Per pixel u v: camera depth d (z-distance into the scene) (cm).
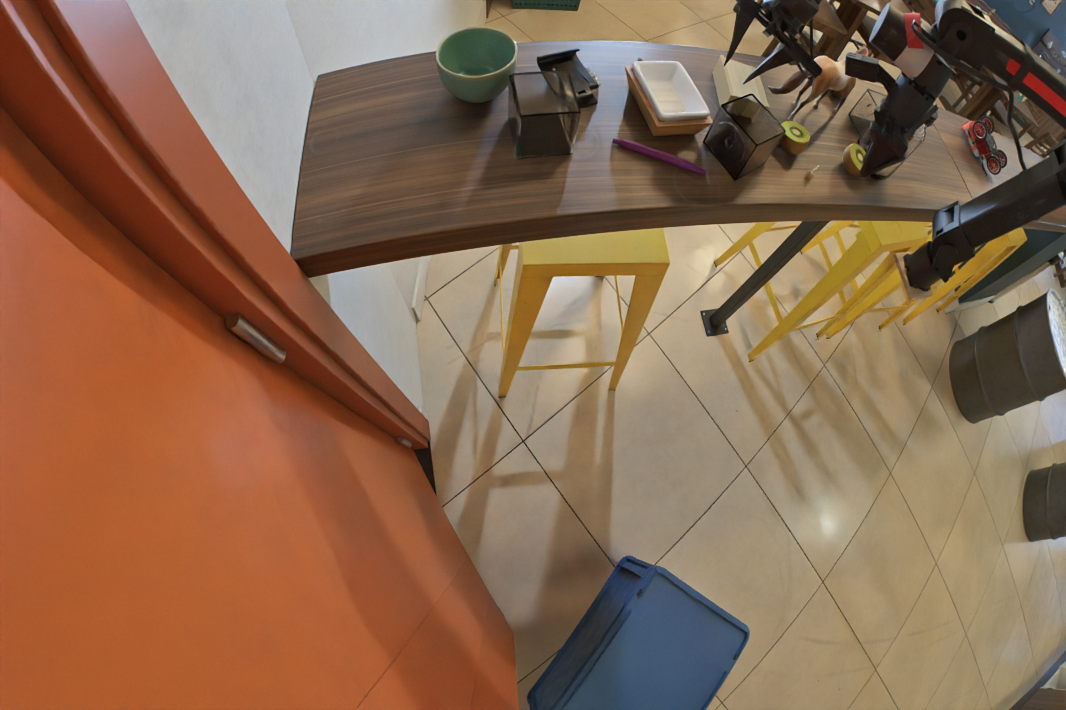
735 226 183.0
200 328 33.4
